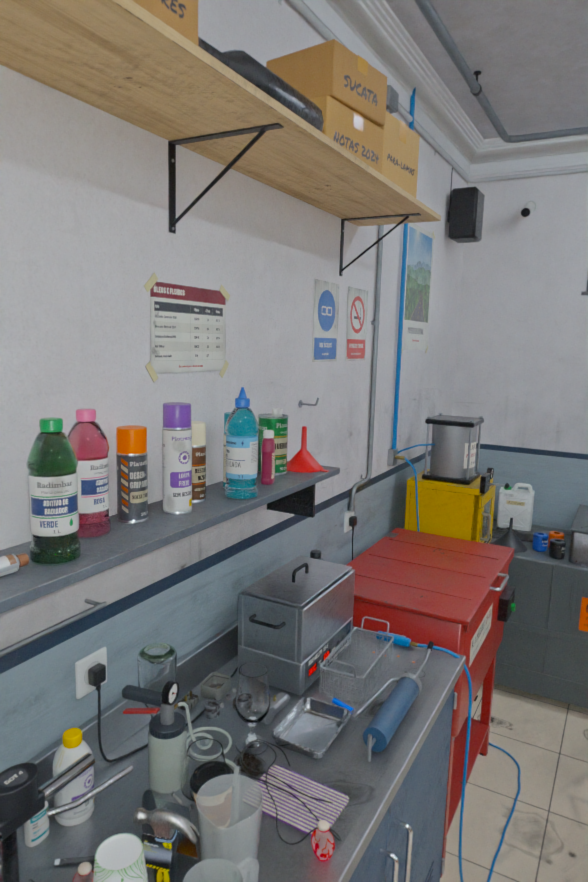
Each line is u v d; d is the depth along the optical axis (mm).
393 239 2706
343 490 2494
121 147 1283
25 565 1024
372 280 2542
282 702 1566
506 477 3798
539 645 3142
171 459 1355
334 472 1908
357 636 1978
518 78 2718
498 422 3780
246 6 1609
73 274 1207
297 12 1830
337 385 2342
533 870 2188
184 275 1499
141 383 1405
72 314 1214
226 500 1507
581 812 2468
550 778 2659
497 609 2518
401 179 1878
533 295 3595
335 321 2263
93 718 1352
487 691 2745
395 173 1840
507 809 2473
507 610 2508
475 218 3260
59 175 1156
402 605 2056
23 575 1003
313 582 1736
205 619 1723
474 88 2626
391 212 2096
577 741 2915
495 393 3767
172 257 1454
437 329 3437
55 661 1264
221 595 1782
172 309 1467
